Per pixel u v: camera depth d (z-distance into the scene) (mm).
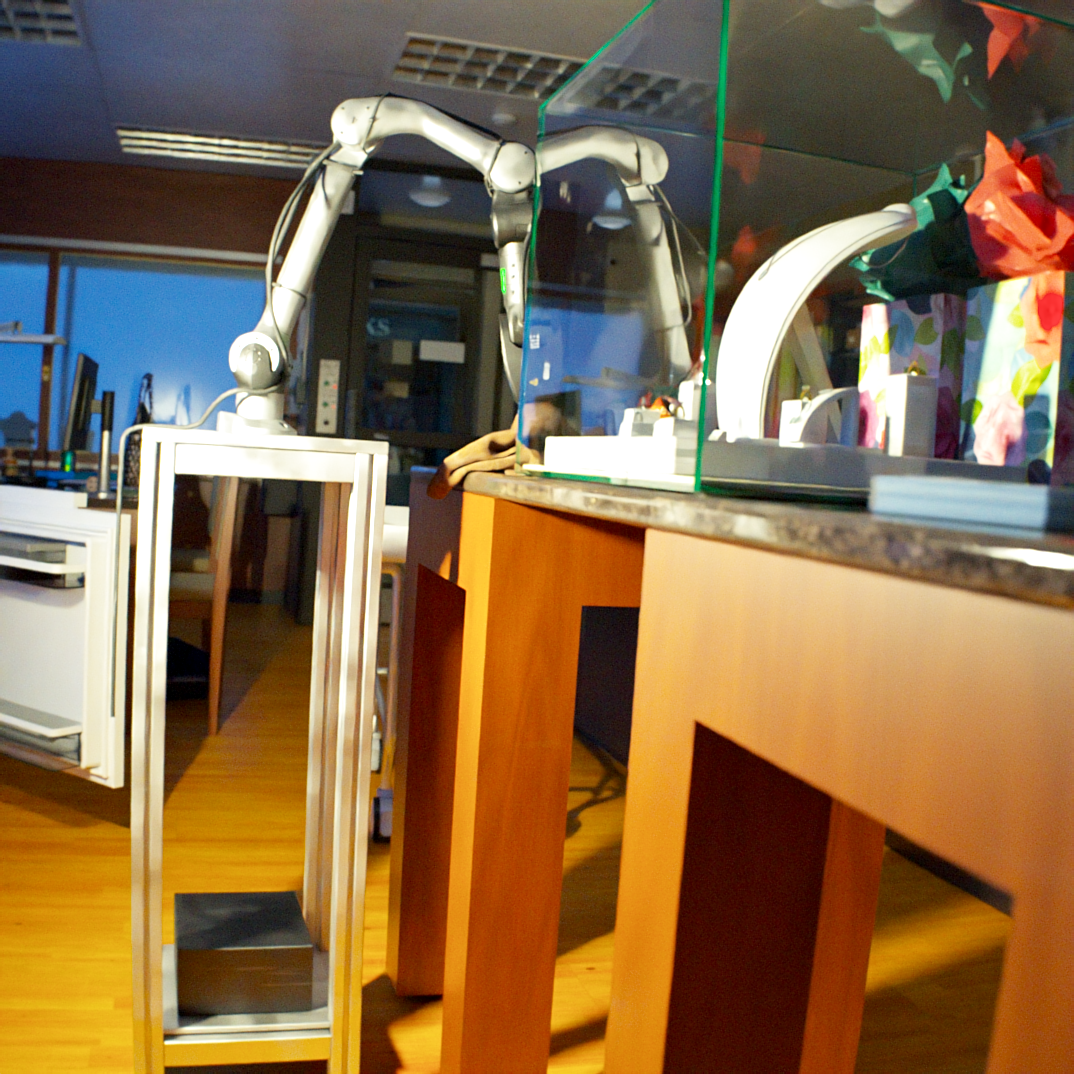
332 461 1505
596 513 1068
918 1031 1958
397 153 6051
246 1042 1529
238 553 6856
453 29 4172
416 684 1929
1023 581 501
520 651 1465
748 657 763
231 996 1572
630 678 3561
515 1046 1507
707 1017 865
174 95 5124
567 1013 1983
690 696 849
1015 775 501
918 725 576
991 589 526
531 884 1494
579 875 2698
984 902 2609
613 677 3704
